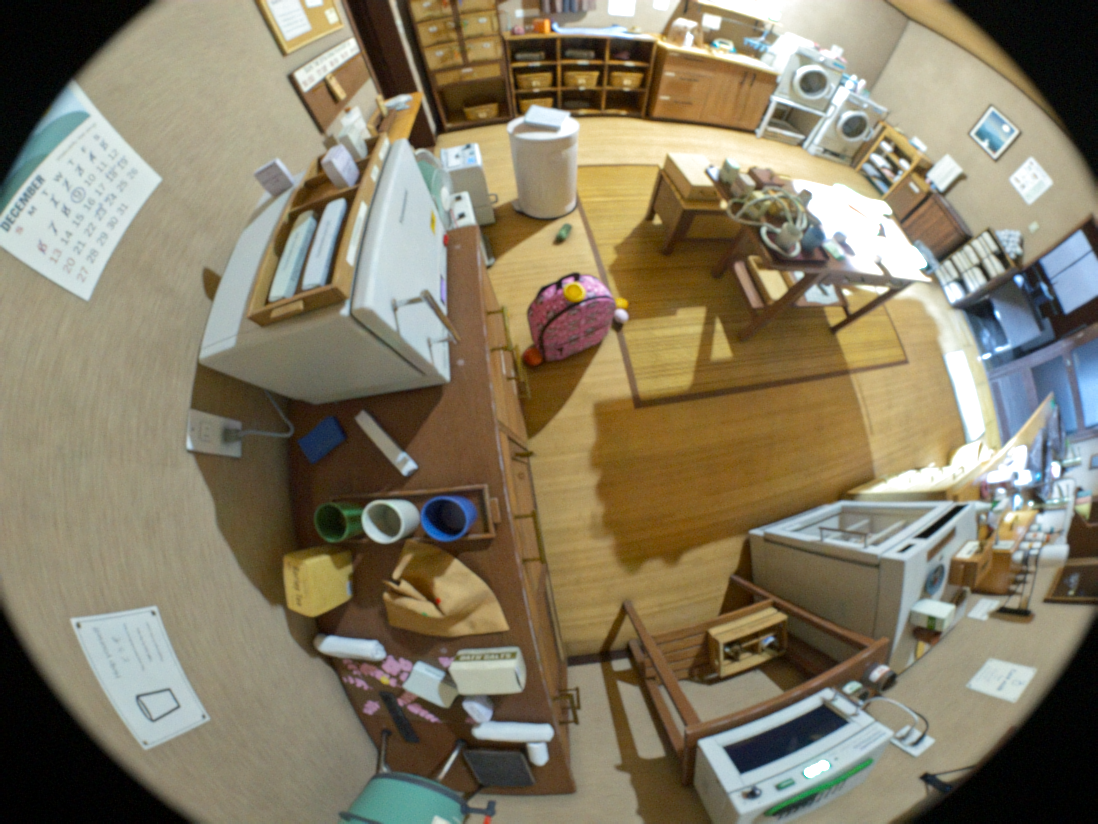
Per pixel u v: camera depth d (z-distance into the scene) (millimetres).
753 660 723
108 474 161
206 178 291
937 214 1300
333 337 330
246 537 390
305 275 287
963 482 622
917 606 371
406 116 869
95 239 112
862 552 581
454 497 472
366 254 317
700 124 2088
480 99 1953
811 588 772
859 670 341
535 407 1431
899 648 350
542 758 347
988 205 764
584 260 1629
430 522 462
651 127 2043
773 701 358
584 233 1682
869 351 1467
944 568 381
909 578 411
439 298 569
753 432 1373
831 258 789
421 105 1589
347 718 366
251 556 384
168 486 262
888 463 1287
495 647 458
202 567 273
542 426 1409
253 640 295
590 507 1315
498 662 403
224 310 310
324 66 471
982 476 533
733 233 1439
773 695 550
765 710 347
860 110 1278
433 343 473
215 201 335
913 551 438
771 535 1050
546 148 1204
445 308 603
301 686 325
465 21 997
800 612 699
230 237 400
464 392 581
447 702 392
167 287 275
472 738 387
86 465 128
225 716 136
